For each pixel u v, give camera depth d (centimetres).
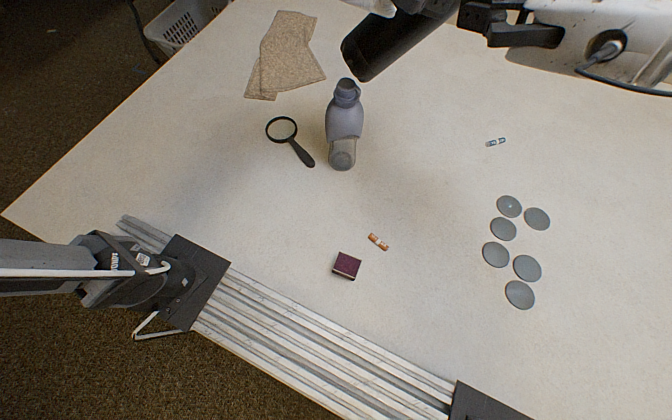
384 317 45.2
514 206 53.6
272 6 84.2
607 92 68.3
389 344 43.5
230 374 101.8
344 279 47.9
